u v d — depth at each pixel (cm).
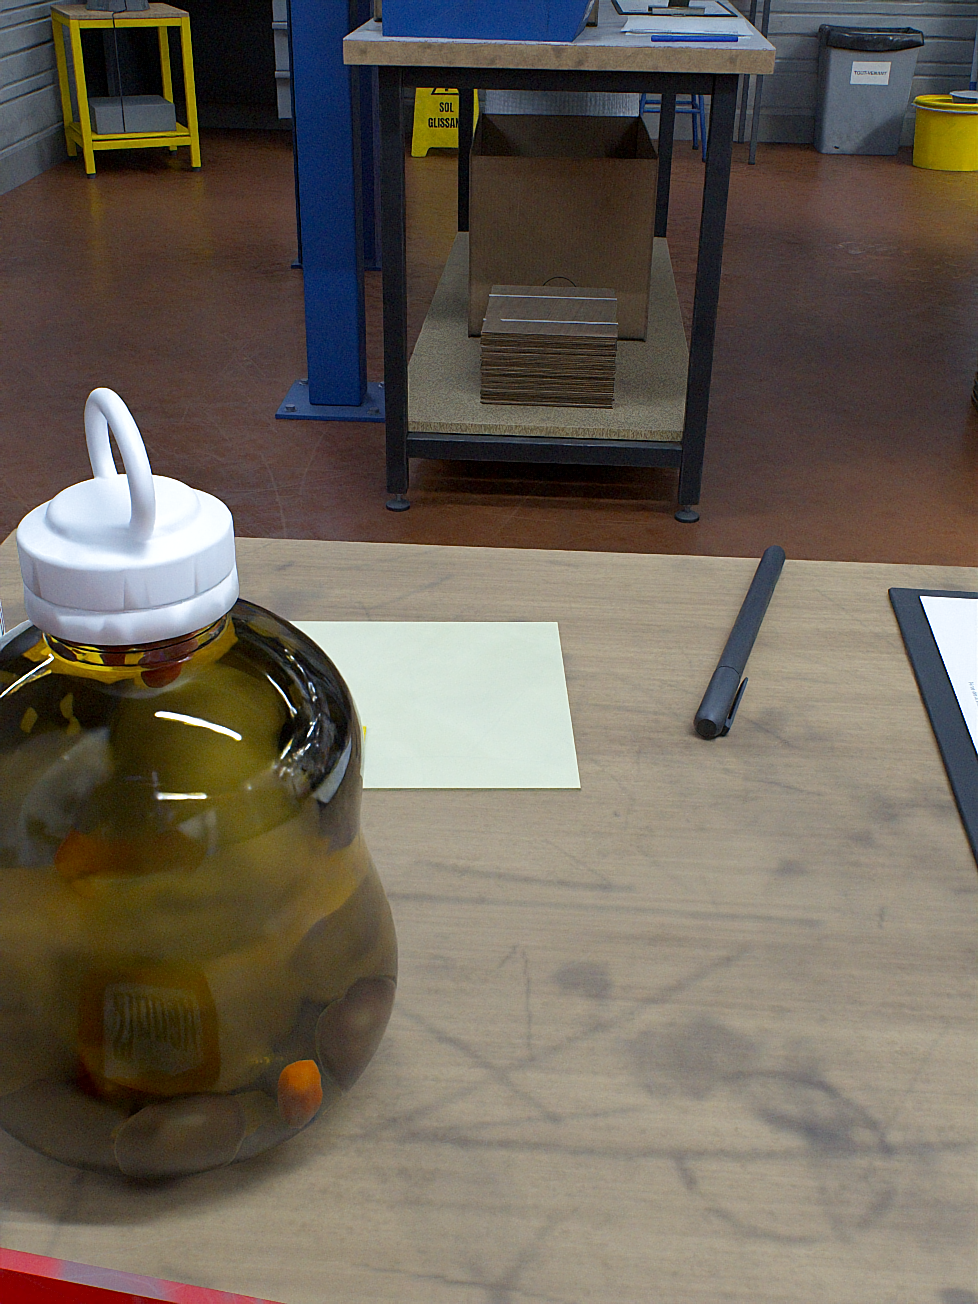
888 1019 36.0
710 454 308.4
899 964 37.8
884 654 52.7
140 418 322.9
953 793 44.8
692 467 270.7
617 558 59.7
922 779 45.5
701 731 47.2
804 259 463.9
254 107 670.1
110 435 313.2
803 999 36.5
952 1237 30.2
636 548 265.3
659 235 413.0
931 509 283.6
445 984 36.8
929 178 589.7
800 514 280.4
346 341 320.9
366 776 45.0
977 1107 33.4
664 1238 30.1
